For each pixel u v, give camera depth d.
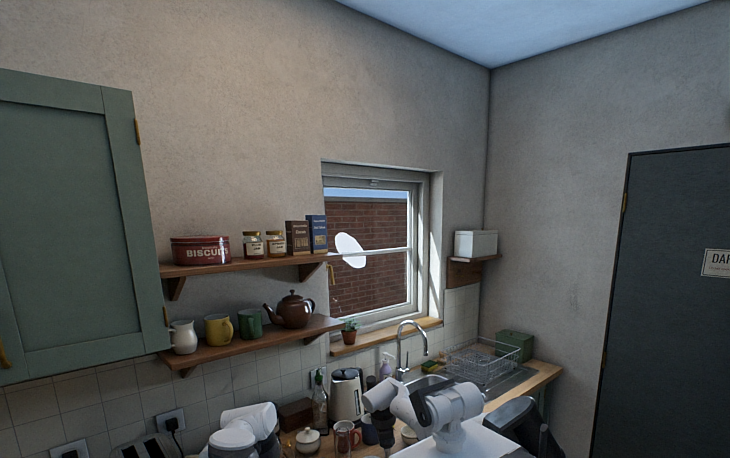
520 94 2.159
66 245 0.864
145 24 1.131
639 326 1.911
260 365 1.556
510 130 2.238
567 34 1.820
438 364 2.248
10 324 0.817
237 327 1.473
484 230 2.273
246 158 1.391
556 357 2.257
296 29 1.438
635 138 1.791
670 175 1.719
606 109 1.859
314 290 1.683
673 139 1.687
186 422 1.393
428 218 2.255
